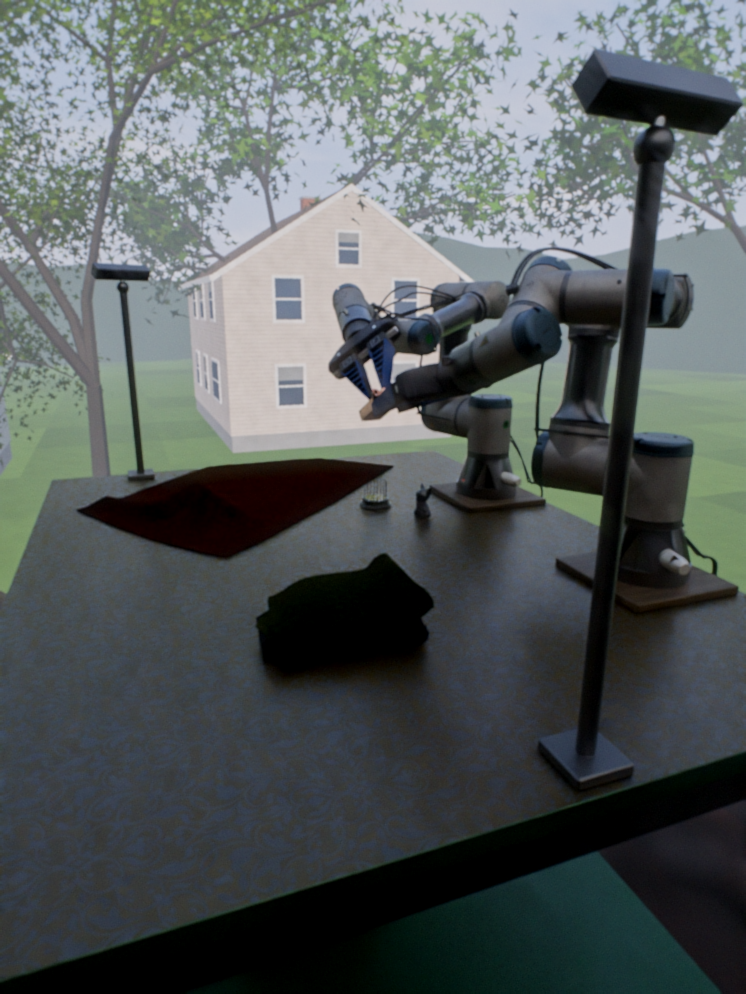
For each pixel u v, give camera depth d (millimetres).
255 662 742
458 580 969
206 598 905
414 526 1208
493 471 1327
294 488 1442
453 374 821
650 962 1007
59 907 437
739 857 1490
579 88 416
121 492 1419
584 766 558
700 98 427
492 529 1194
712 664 742
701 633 813
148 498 1361
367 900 493
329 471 1593
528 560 1047
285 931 472
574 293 750
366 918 497
